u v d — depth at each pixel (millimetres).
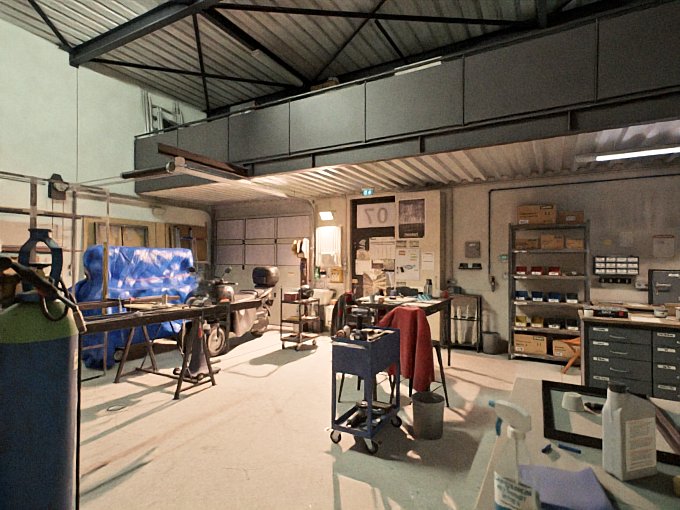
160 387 4295
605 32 3816
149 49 6643
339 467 2661
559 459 1181
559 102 3995
